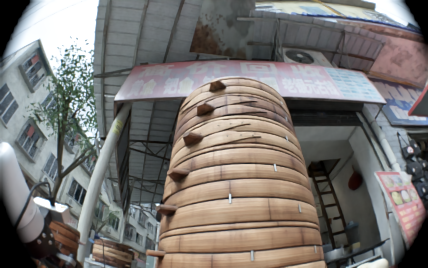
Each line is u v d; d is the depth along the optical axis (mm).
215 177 487
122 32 2497
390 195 1133
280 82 2120
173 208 488
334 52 2889
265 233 377
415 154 1726
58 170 4660
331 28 2526
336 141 2852
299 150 638
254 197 442
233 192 449
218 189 462
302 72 2287
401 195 1150
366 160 2042
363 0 4774
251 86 732
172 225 465
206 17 2556
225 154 526
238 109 631
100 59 2715
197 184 498
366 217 2418
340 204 3341
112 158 4804
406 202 1085
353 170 3029
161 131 4375
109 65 2852
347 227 1746
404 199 1113
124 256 1818
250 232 379
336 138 2488
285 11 4419
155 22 2527
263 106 666
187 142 605
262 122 607
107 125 3879
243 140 551
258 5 5100
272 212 413
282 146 567
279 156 533
